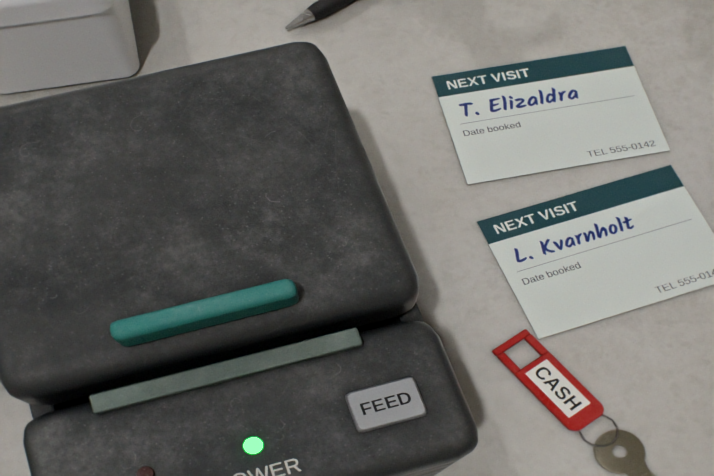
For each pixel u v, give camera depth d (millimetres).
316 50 363
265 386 321
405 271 330
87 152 343
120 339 304
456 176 489
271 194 338
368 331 332
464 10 527
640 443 437
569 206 482
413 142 496
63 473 309
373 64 513
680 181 488
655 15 527
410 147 495
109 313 321
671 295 465
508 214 480
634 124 500
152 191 338
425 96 506
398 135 497
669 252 474
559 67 512
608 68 513
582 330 459
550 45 519
